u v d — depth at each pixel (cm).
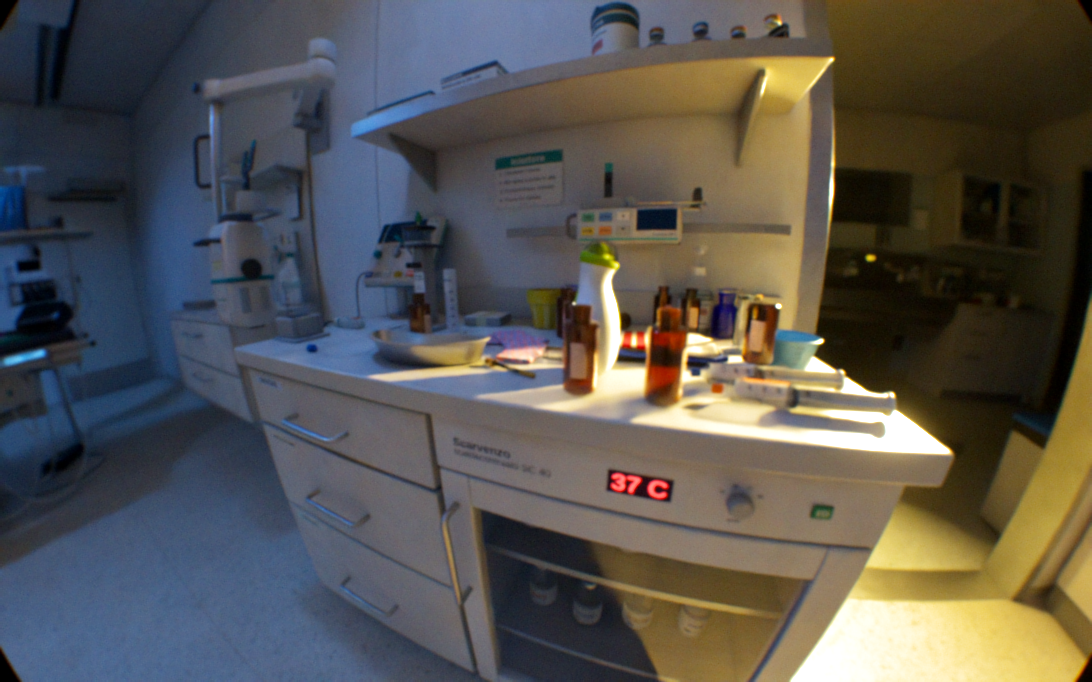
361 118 101.2
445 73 86.6
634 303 81.6
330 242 119.9
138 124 201.6
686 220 74.4
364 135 75.6
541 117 72.2
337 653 69.5
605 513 36.7
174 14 122.3
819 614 29.5
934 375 219.3
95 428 158.4
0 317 127.2
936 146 204.6
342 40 96.8
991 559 67.3
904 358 258.1
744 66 46.1
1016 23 75.0
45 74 98.6
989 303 183.9
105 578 66.2
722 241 72.6
